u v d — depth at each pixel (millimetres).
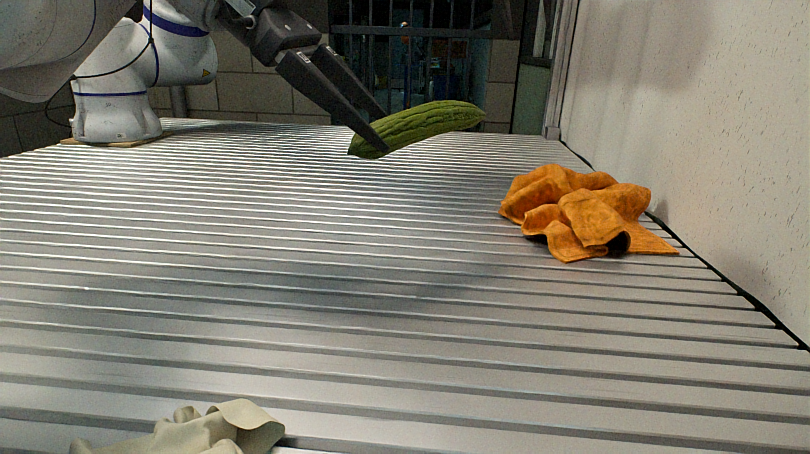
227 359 382
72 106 2395
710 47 625
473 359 393
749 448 319
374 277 524
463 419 333
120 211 704
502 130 2323
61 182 818
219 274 519
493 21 2150
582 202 622
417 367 380
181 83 1226
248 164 978
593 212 614
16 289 474
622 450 308
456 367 382
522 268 558
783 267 470
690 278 554
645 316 470
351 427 319
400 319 446
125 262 543
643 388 365
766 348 421
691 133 658
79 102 1072
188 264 539
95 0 356
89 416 322
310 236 628
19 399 333
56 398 335
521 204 690
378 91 11661
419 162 1044
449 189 855
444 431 318
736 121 550
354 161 1033
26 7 239
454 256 583
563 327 446
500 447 307
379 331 429
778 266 478
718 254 571
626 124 876
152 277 509
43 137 2224
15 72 367
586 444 312
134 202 734
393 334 428
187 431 281
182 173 897
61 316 432
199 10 381
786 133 473
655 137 753
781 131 479
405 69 6956
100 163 947
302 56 381
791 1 476
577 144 1186
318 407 341
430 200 791
